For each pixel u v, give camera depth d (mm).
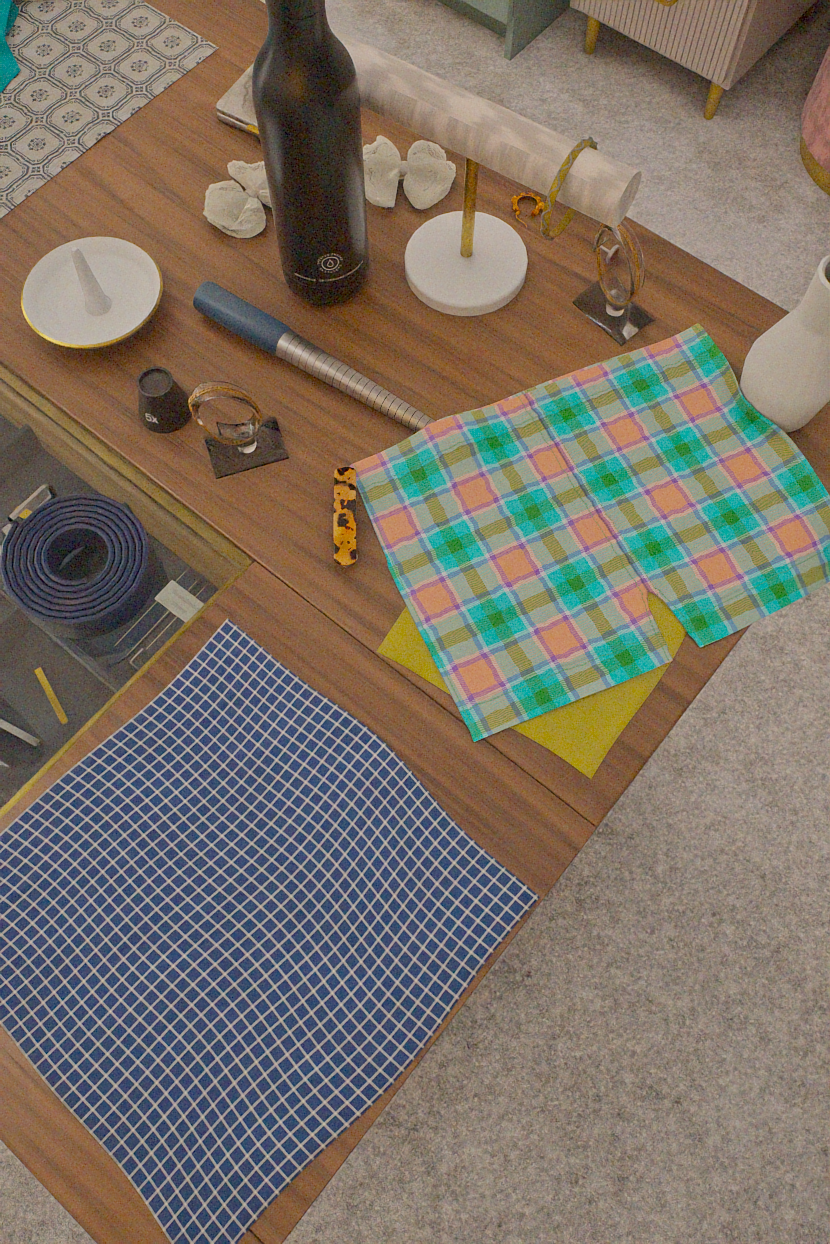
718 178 2050
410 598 700
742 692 1621
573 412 760
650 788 1562
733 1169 1359
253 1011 599
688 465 741
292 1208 560
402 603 702
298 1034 594
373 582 709
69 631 678
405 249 825
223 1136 573
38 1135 575
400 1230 1334
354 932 616
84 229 836
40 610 667
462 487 733
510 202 844
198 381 776
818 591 1690
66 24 931
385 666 684
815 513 725
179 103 892
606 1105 1390
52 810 647
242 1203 560
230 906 623
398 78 688
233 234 830
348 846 637
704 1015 1434
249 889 627
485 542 717
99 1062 589
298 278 773
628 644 686
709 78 2002
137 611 698
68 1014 599
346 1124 575
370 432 757
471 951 611
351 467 732
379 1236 1331
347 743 662
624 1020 1432
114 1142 572
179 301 806
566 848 636
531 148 665
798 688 1623
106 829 642
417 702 674
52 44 921
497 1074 1406
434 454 739
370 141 873
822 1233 1329
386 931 616
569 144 662
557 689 672
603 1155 1366
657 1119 1383
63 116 884
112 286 806
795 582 707
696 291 807
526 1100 1393
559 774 654
